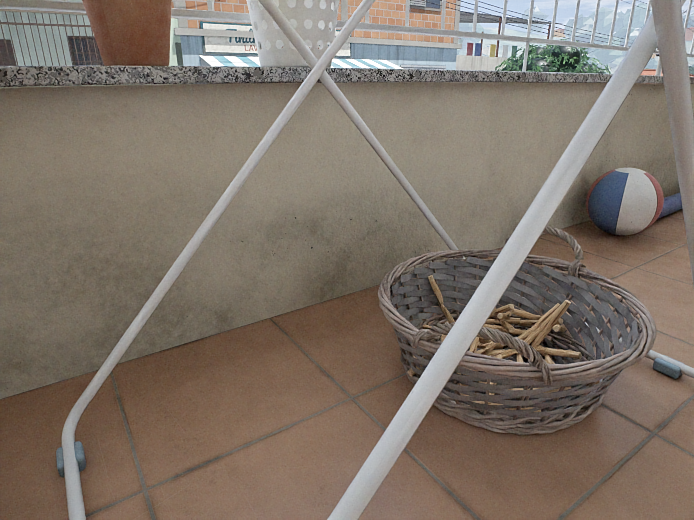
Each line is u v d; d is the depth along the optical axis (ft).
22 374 2.228
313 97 2.670
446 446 1.916
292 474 1.782
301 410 2.134
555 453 1.871
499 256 0.946
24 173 1.983
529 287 2.744
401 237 3.440
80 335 2.332
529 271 2.745
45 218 2.083
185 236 2.490
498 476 1.764
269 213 2.741
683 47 0.933
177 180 2.373
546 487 1.712
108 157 2.155
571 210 4.750
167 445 1.925
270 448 1.911
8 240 2.025
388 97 2.976
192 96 2.287
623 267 3.750
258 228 2.730
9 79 1.743
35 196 2.033
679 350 2.579
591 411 2.022
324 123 2.766
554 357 2.387
